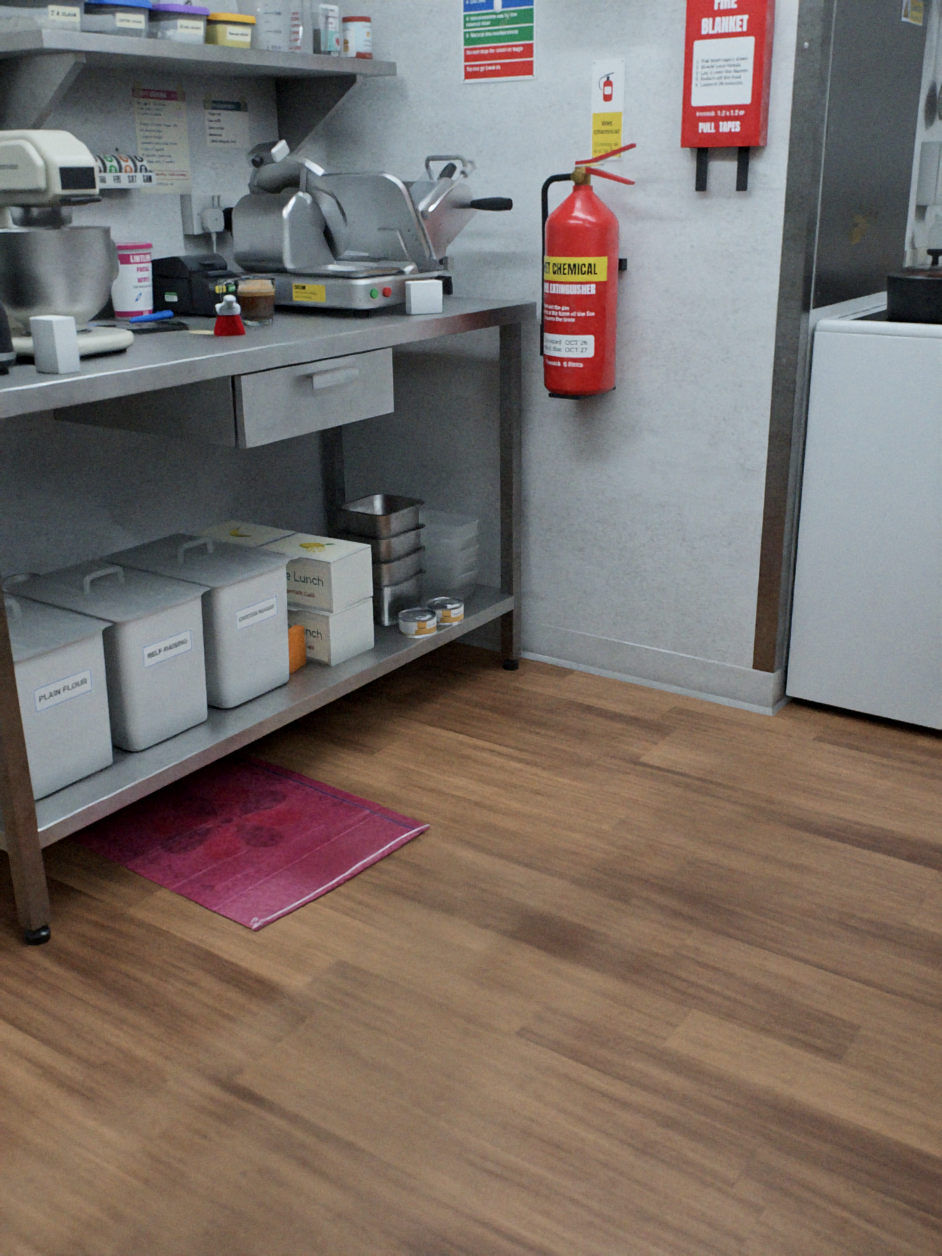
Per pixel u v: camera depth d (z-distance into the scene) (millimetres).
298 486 3281
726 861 2264
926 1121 1642
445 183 2653
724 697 2924
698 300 2683
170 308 2671
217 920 2109
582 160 2622
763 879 2205
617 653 3062
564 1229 1483
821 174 2517
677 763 2640
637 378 2819
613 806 2466
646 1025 1834
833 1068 1741
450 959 1995
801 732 2775
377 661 2671
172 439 2896
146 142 2680
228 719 2398
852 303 2810
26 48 2157
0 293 2009
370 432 3316
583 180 2630
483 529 3193
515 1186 1547
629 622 3020
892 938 2032
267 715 2413
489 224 2925
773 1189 1537
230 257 2938
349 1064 1763
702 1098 1689
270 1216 1508
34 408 1819
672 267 2695
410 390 3199
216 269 2717
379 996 1908
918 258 3124
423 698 2985
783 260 2551
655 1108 1672
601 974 1952
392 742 2757
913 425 2553
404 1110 1675
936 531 2588
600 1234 1476
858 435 2624
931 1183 1542
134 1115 1674
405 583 2883
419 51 2899
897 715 2753
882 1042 1791
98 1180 1566
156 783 2196
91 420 2412
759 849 2302
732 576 2825
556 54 2707
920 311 2555
